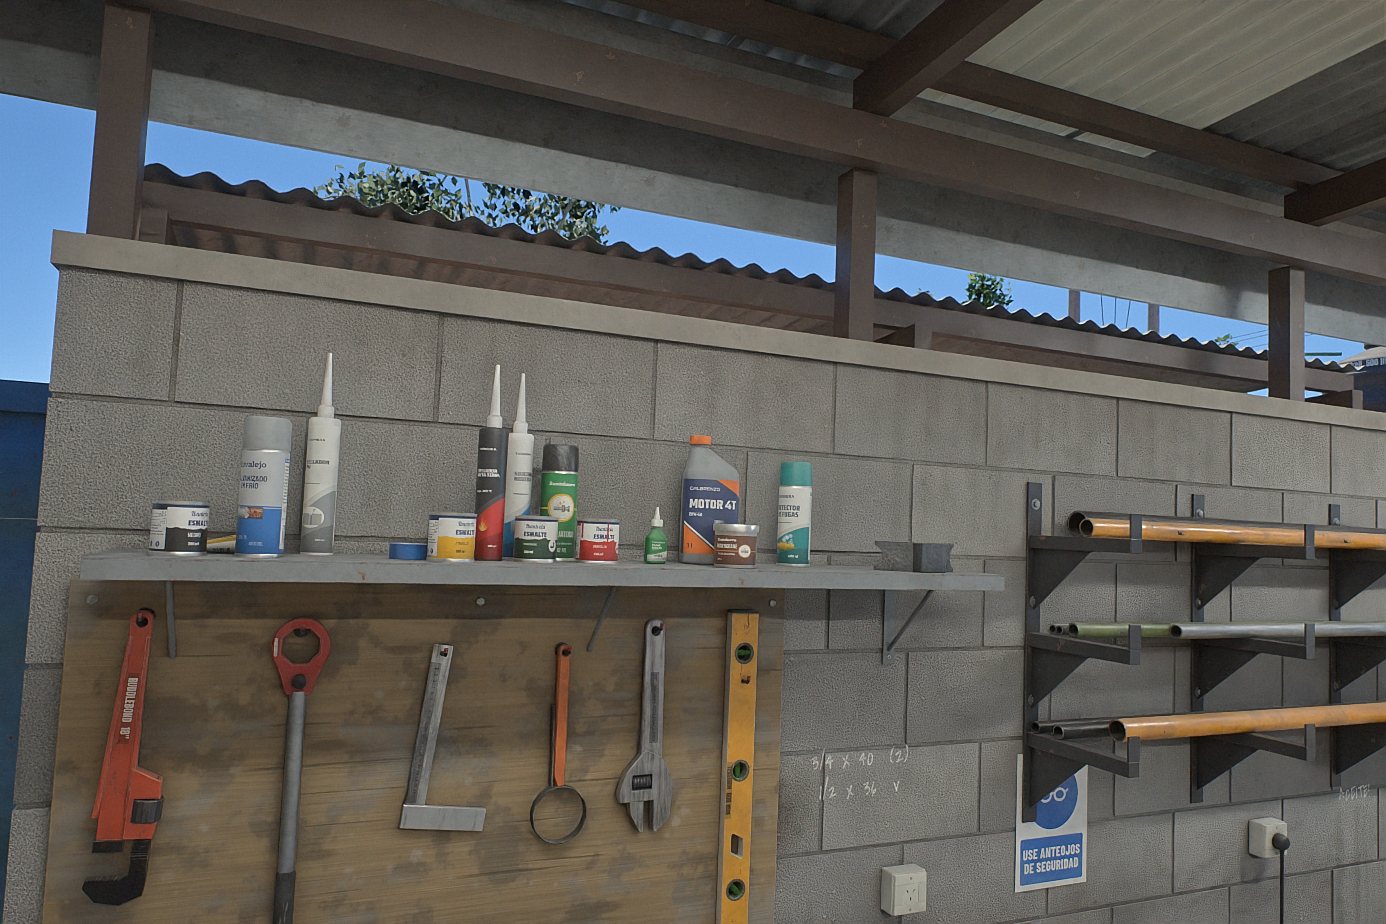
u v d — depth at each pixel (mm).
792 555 1745
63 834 1332
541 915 1600
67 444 1370
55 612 1355
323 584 1484
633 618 1690
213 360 1451
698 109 1752
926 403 1997
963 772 1992
